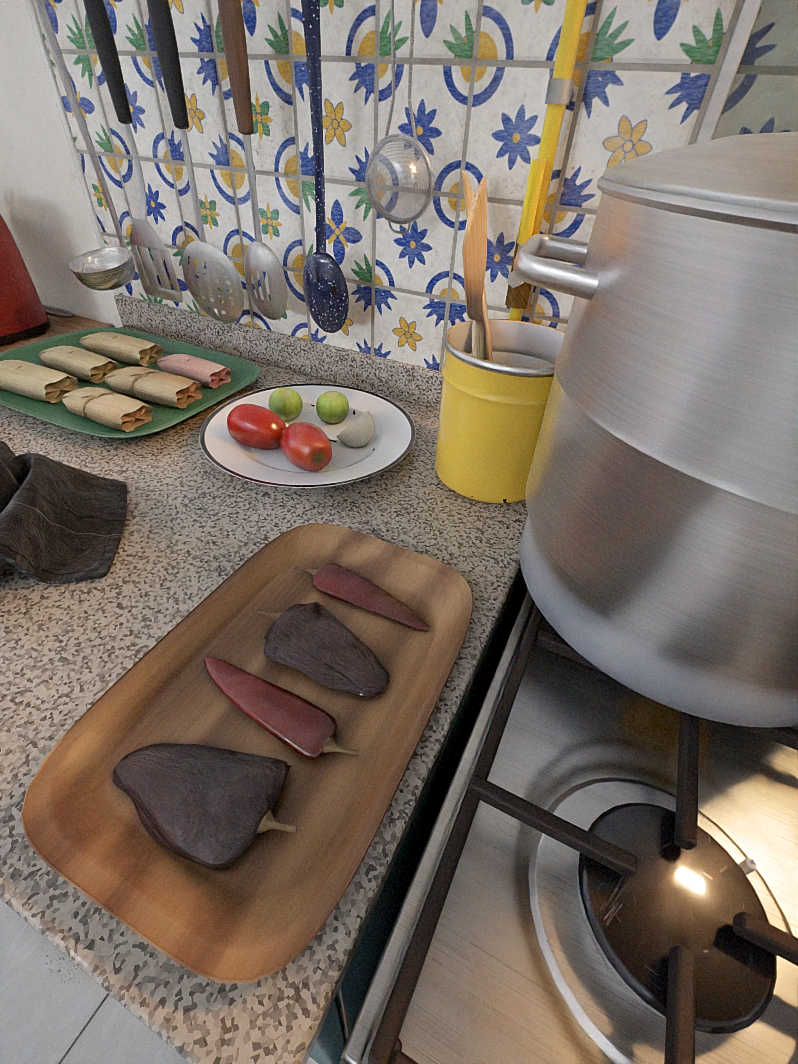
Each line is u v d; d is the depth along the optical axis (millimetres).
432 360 648
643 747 340
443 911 263
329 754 296
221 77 566
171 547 433
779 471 204
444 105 487
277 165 595
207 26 543
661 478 240
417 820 331
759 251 179
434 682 323
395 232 524
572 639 345
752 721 304
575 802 307
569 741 341
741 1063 223
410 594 401
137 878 234
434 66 474
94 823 255
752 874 282
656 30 397
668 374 221
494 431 451
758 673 265
